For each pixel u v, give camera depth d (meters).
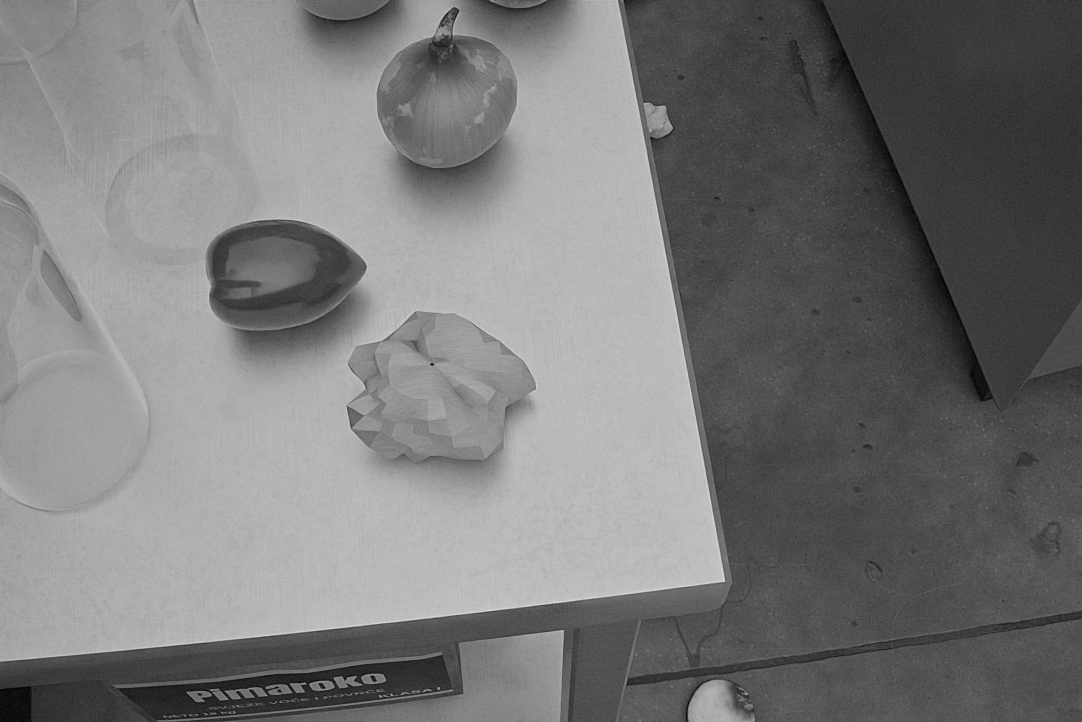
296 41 0.804
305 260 0.685
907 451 1.627
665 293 0.736
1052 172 1.299
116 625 0.653
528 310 0.730
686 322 1.696
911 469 1.617
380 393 0.656
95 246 0.743
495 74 0.726
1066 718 1.490
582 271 0.740
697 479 0.691
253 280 0.677
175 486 0.685
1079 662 1.518
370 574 0.667
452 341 0.667
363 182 0.763
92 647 0.648
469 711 1.291
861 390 1.660
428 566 0.670
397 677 1.199
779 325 1.696
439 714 1.290
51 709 1.282
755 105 1.836
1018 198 1.382
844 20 1.736
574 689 0.957
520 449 0.696
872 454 1.625
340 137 0.775
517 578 0.668
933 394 1.659
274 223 0.694
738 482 1.608
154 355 0.716
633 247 0.747
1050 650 1.524
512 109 0.742
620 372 0.715
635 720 1.487
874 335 1.692
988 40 1.364
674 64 1.863
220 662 0.671
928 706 1.496
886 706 1.496
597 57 0.802
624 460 0.695
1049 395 1.660
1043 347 1.402
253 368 0.713
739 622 1.536
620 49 0.804
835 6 1.754
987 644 1.527
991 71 1.374
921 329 1.696
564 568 0.670
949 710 1.494
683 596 0.669
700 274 1.725
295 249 0.685
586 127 0.780
